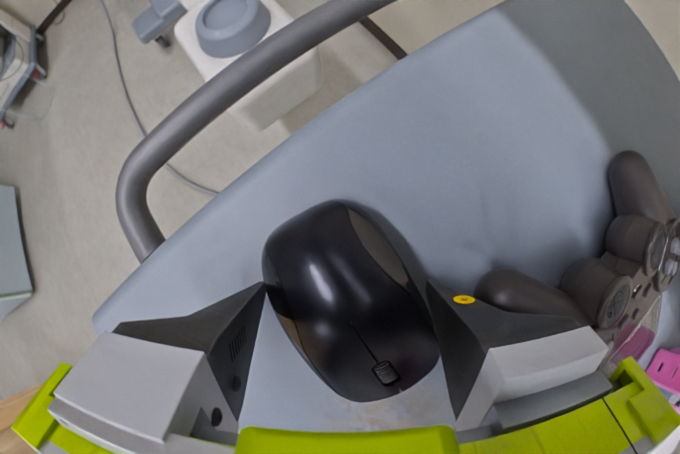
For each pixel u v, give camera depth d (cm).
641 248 9.0
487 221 13.9
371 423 13.2
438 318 10.6
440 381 13.3
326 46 109.4
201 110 16.2
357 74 107.8
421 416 13.1
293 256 10.9
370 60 108.1
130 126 110.6
